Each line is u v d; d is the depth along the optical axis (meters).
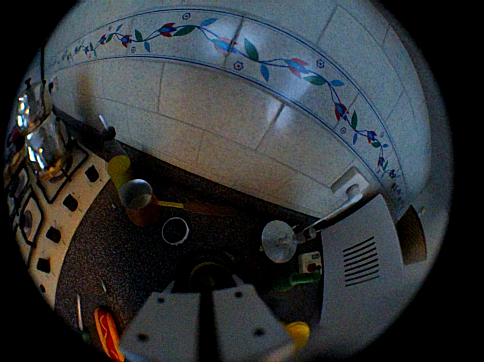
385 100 0.087
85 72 0.128
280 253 0.217
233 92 0.169
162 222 0.249
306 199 0.300
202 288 0.102
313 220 0.340
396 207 0.236
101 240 0.156
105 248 0.151
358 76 0.092
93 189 0.205
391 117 0.096
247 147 0.233
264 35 0.102
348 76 0.101
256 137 0.214
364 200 0.257
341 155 0.192
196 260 0.132
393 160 0.143
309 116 0.167
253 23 0.091
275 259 0.210
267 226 0.259
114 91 0.180
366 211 0.213
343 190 0.219
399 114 0.080
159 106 0.201
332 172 0.224
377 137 0.137
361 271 0.135
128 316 0.075
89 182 0.208
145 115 0.218
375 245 0.138
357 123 0.141
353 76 0.096
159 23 0.091
